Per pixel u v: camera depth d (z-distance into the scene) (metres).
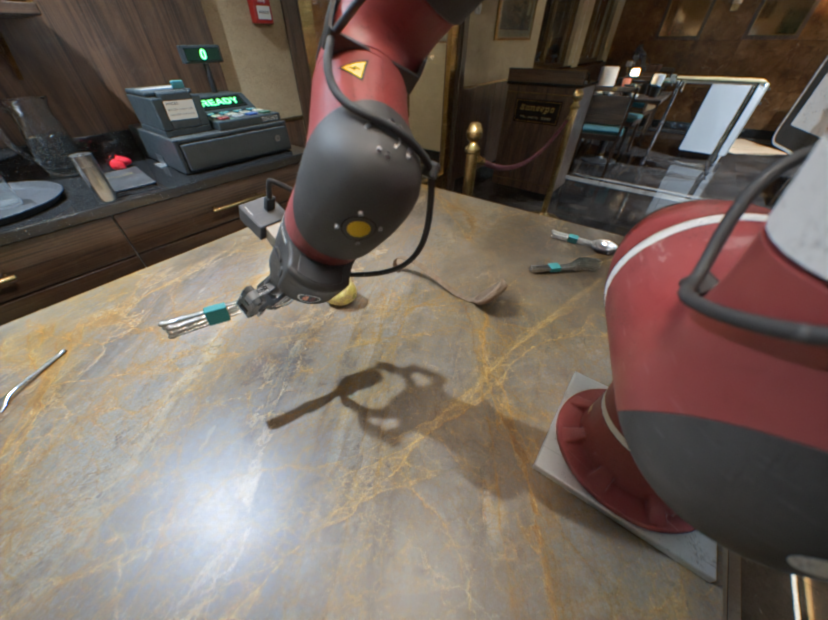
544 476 0.456
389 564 0.380
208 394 0.565
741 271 0.121
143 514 0.422
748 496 0.124
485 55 2.858
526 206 3.022
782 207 0.107
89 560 0.385
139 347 0.652
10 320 0.813
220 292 0.794
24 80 0.985
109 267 0.927
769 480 0.115
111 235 0.900
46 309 0.747
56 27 0.991
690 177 3.627
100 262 0.906
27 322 0.713
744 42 4.720
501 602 0.354
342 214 0.226
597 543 0.395
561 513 0.420
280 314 0.729
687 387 0.139
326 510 0.424
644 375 0.170
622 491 0.418
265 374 0.598
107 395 0.564
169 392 0.568
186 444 0.495
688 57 5.138
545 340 0.662
